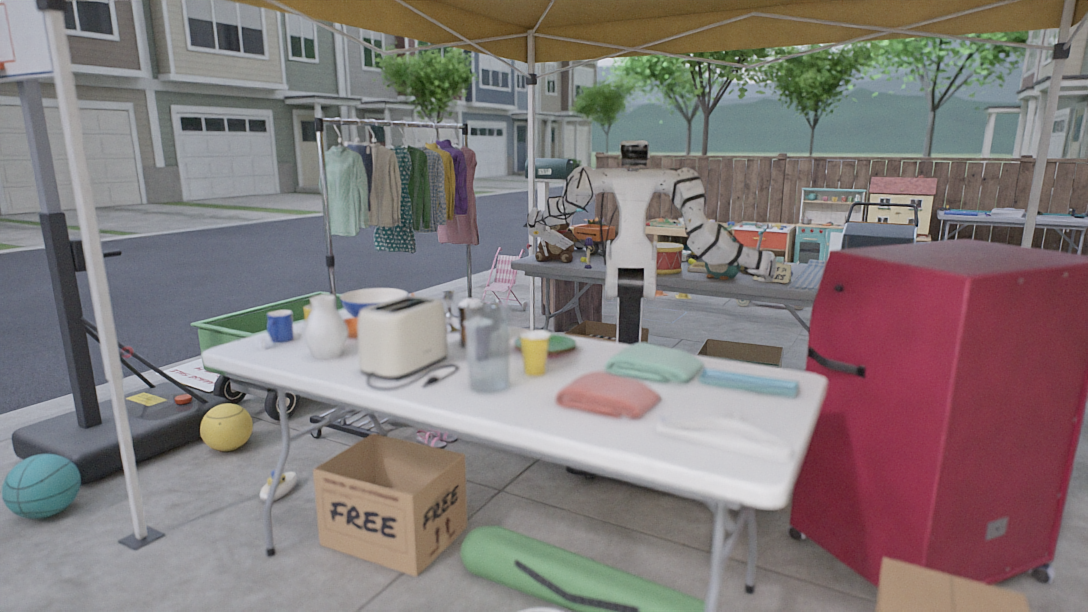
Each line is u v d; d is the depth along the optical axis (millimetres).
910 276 1810
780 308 5692
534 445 1528
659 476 1385
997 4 3096
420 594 2080
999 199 6595
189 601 2047
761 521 2482
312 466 2904
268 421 3381
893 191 6604
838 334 2062
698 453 1423
